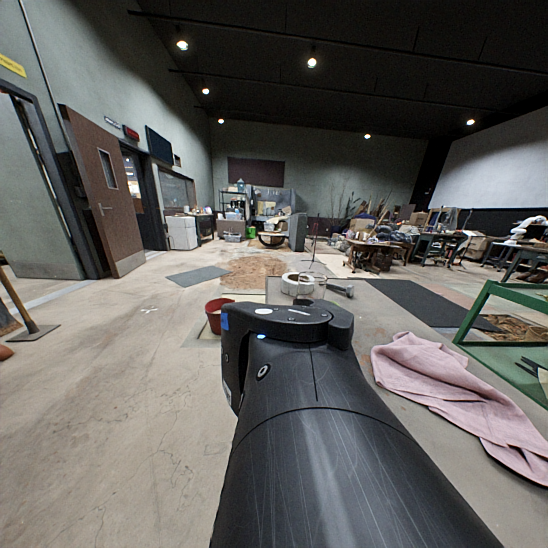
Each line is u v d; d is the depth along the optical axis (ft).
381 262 12.076
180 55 13.149
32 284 7.309
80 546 1.868
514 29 9.969
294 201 23.607
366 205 26.262
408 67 12.902
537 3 8.751
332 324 0.289
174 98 13.984
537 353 2.939
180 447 2.681
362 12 9.624
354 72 13.664
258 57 12.883
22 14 5.353
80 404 3.157
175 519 2.065
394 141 23.974
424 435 0.722
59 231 7.064
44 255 7.422
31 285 7.222
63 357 4.063
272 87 15.910
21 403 3.114
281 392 0.182
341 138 23.476
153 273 9.283
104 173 7.575
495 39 10.570
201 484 2.337
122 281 8.119
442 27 10.107
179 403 3.275
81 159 6.465
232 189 19.838
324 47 11.781
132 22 9.545
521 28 9.896
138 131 10.264
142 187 11.930
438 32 10.387
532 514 0.540
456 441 0.709
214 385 3.649
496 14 9.317
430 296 8.613
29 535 1.910
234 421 3.053
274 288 2.007
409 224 19.741
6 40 5.050
